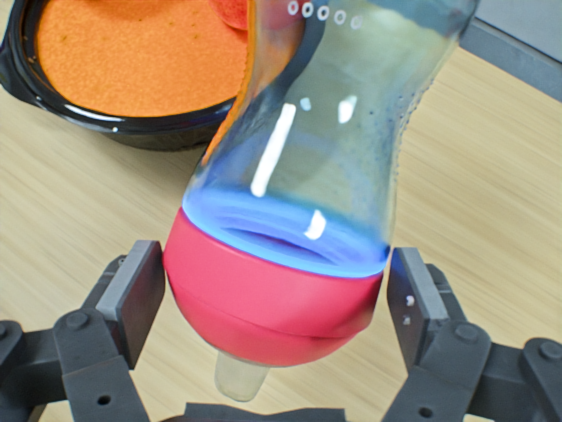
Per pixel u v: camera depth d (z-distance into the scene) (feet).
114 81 0.733
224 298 0.377
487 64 0.976
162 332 0.724
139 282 0.392
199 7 0.806
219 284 0.379
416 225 0.813
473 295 0.762
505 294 0.764
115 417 0.230
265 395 0.690
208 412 0.262
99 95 0.720
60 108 0.656
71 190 0.821
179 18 0.793
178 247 0.416
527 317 0.748
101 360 0.290
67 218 0.798
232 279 0.374
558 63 4.772
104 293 0.363
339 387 0.697
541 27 4.575
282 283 0.369
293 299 0.371
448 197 0.837
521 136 0.900
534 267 0.785
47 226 0.791
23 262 0.762
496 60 4.745
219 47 0.767
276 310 0.371
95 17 0.792
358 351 0.721
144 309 0.407
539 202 0.839
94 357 0.292
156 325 0.728
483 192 0.844
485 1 4.745
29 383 0.311
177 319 0.733
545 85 4.634
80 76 0.736
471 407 0.318
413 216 0.820
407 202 0.831
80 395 0.243
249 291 0.371
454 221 0.818
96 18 0.791
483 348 0.303
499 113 0.921
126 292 0.365
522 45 4.854
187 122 0.652
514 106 0.931
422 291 0.371
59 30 0.778
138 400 0.242
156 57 0.755
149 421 0.229
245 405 0.683
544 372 0.279
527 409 0.299
